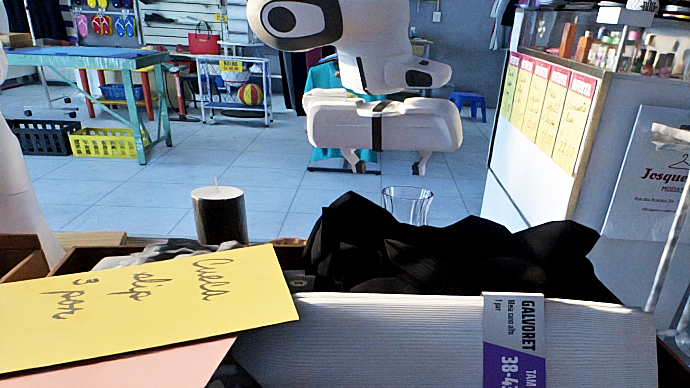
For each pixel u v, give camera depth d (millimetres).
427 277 453
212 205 868
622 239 1594
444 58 6380
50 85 5694
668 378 517
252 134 4356
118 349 357
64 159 3342
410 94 6601
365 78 679
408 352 417
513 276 516
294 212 2874
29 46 3250
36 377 333
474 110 6027
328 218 539
